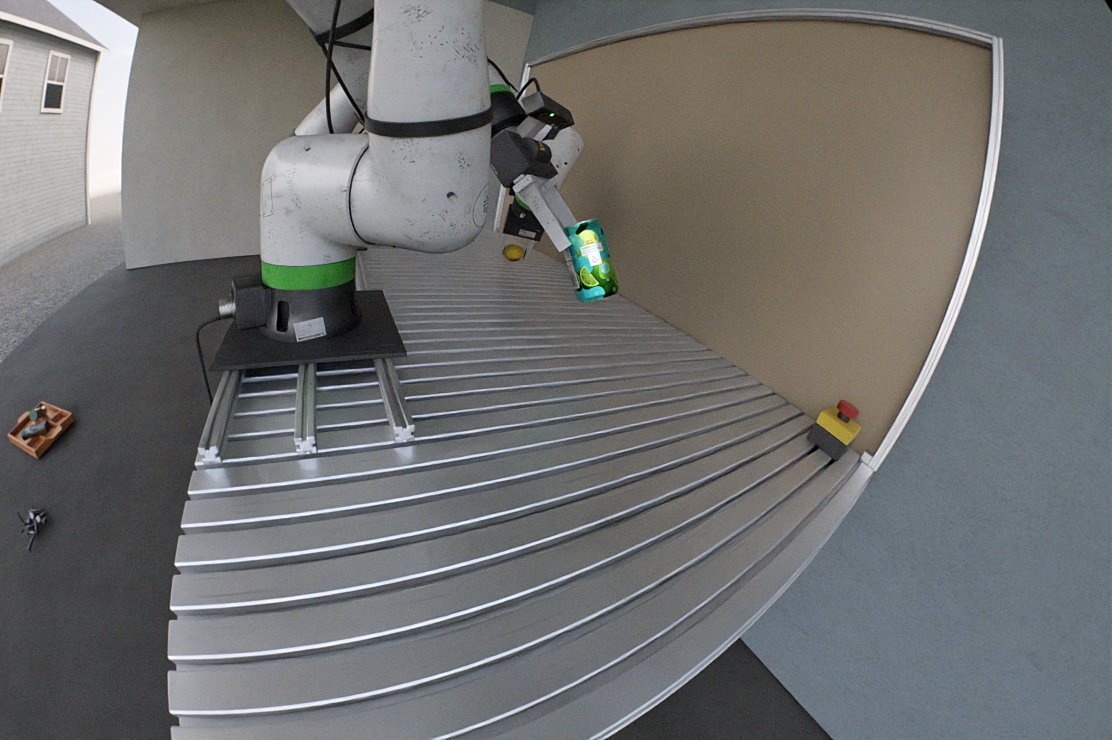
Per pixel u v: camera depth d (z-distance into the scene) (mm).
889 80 332
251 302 380
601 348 660
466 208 350
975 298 410
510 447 380
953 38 181
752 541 316
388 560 239
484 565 265
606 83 962
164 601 617
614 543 296
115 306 1859
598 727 162
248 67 2322
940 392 503
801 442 511
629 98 896
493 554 265
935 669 396
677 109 768
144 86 1681
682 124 766
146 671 425
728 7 720
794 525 342
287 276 384
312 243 378
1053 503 230
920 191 358
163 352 1578
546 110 435
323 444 320
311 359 393
